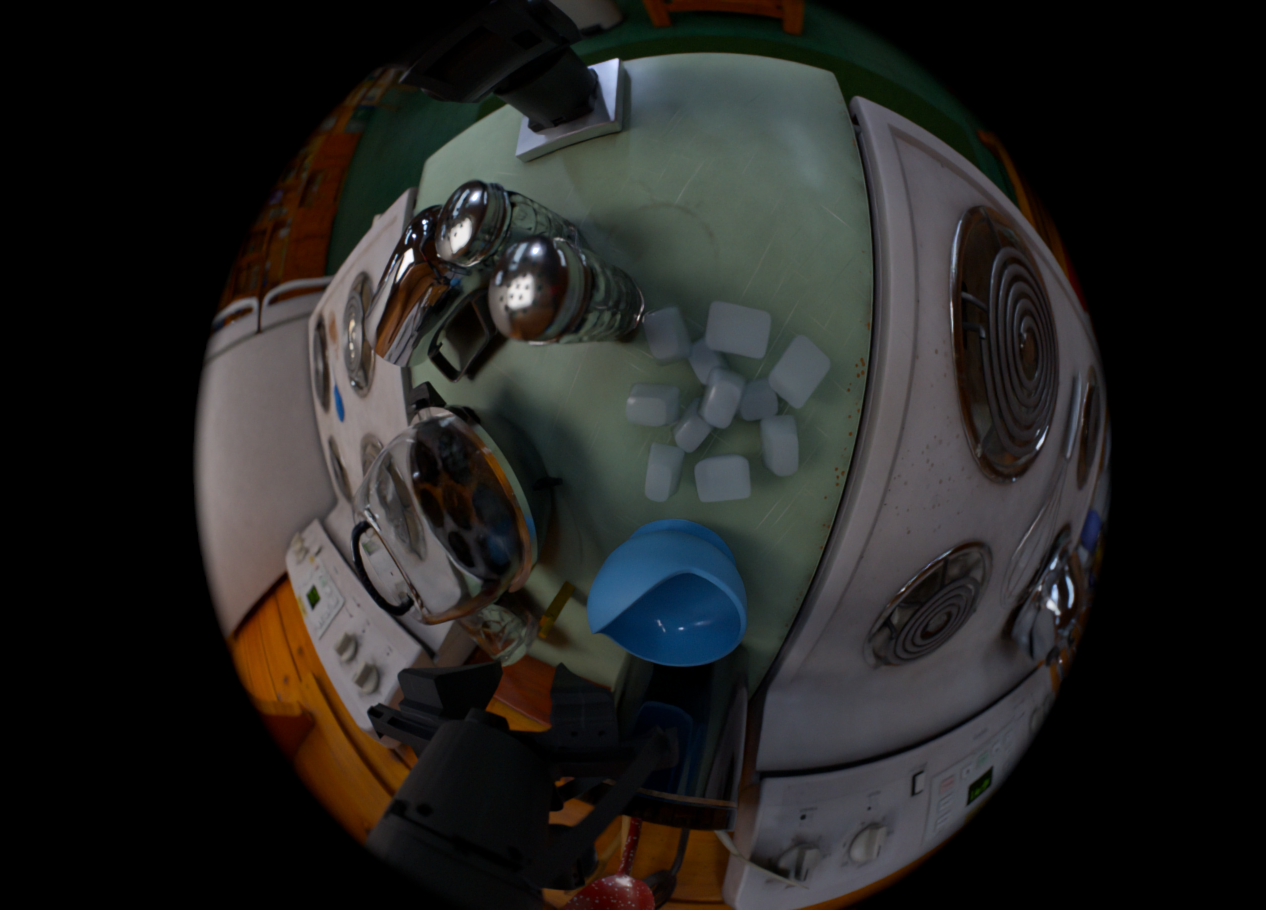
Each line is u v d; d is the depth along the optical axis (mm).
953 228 76
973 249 78
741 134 109
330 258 1341
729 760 150
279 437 288
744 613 172
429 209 104
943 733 124
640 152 130
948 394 126
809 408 170
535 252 85
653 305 172
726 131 110
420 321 146
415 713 75
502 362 214
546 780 66
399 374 240
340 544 416
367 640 240
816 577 220
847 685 241
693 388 186
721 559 183
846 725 207
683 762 150
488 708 310
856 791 117
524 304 92
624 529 241
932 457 145
